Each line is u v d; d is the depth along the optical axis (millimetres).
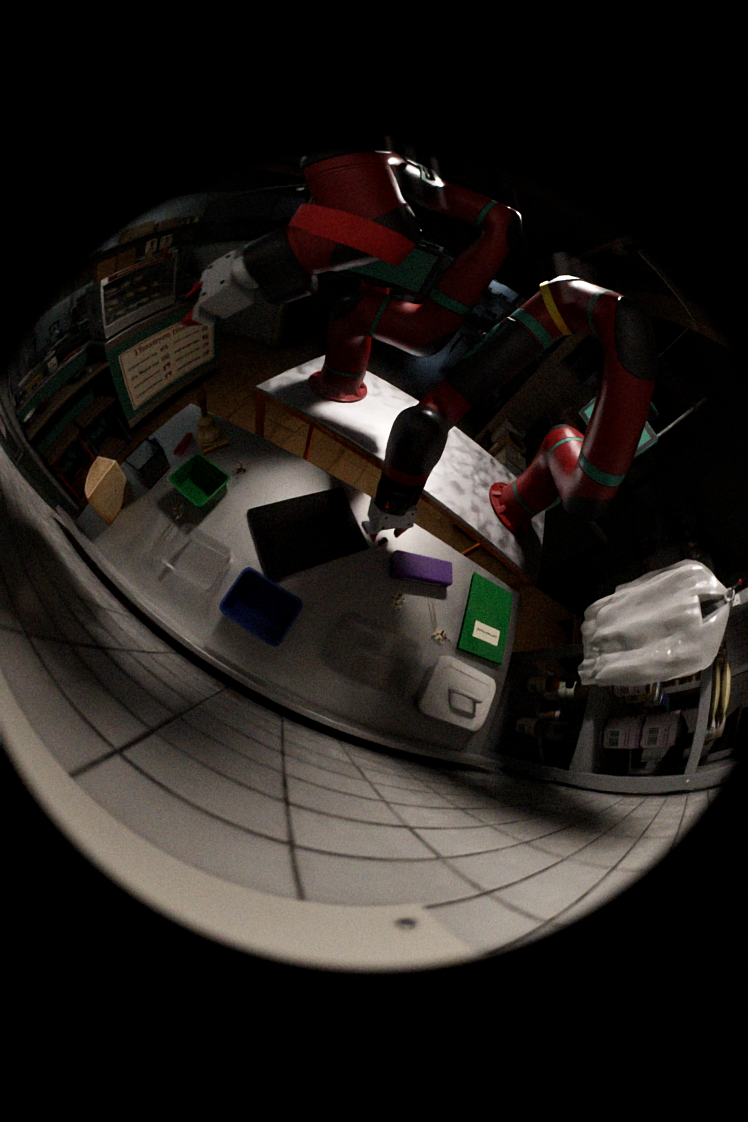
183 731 126
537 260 2160
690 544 1073
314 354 2196
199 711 181
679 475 1258
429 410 345
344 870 57
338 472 1701
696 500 1041
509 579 1910
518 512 737
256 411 735
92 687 79
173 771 76
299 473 597
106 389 812
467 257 231
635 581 395
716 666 130
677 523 1293
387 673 501
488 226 134
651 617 301
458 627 596
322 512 569
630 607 374
